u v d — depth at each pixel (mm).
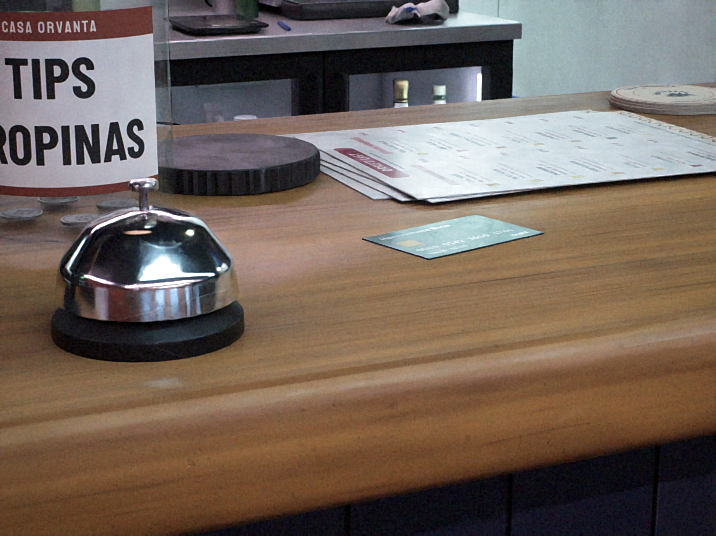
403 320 671
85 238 631
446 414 622
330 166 984
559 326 663
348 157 1000
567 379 644
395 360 619
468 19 3248
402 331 656
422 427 619
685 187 934
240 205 887
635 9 4459
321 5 3222
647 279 735
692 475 1078
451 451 627
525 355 636
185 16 3138
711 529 1098
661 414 670
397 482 622
